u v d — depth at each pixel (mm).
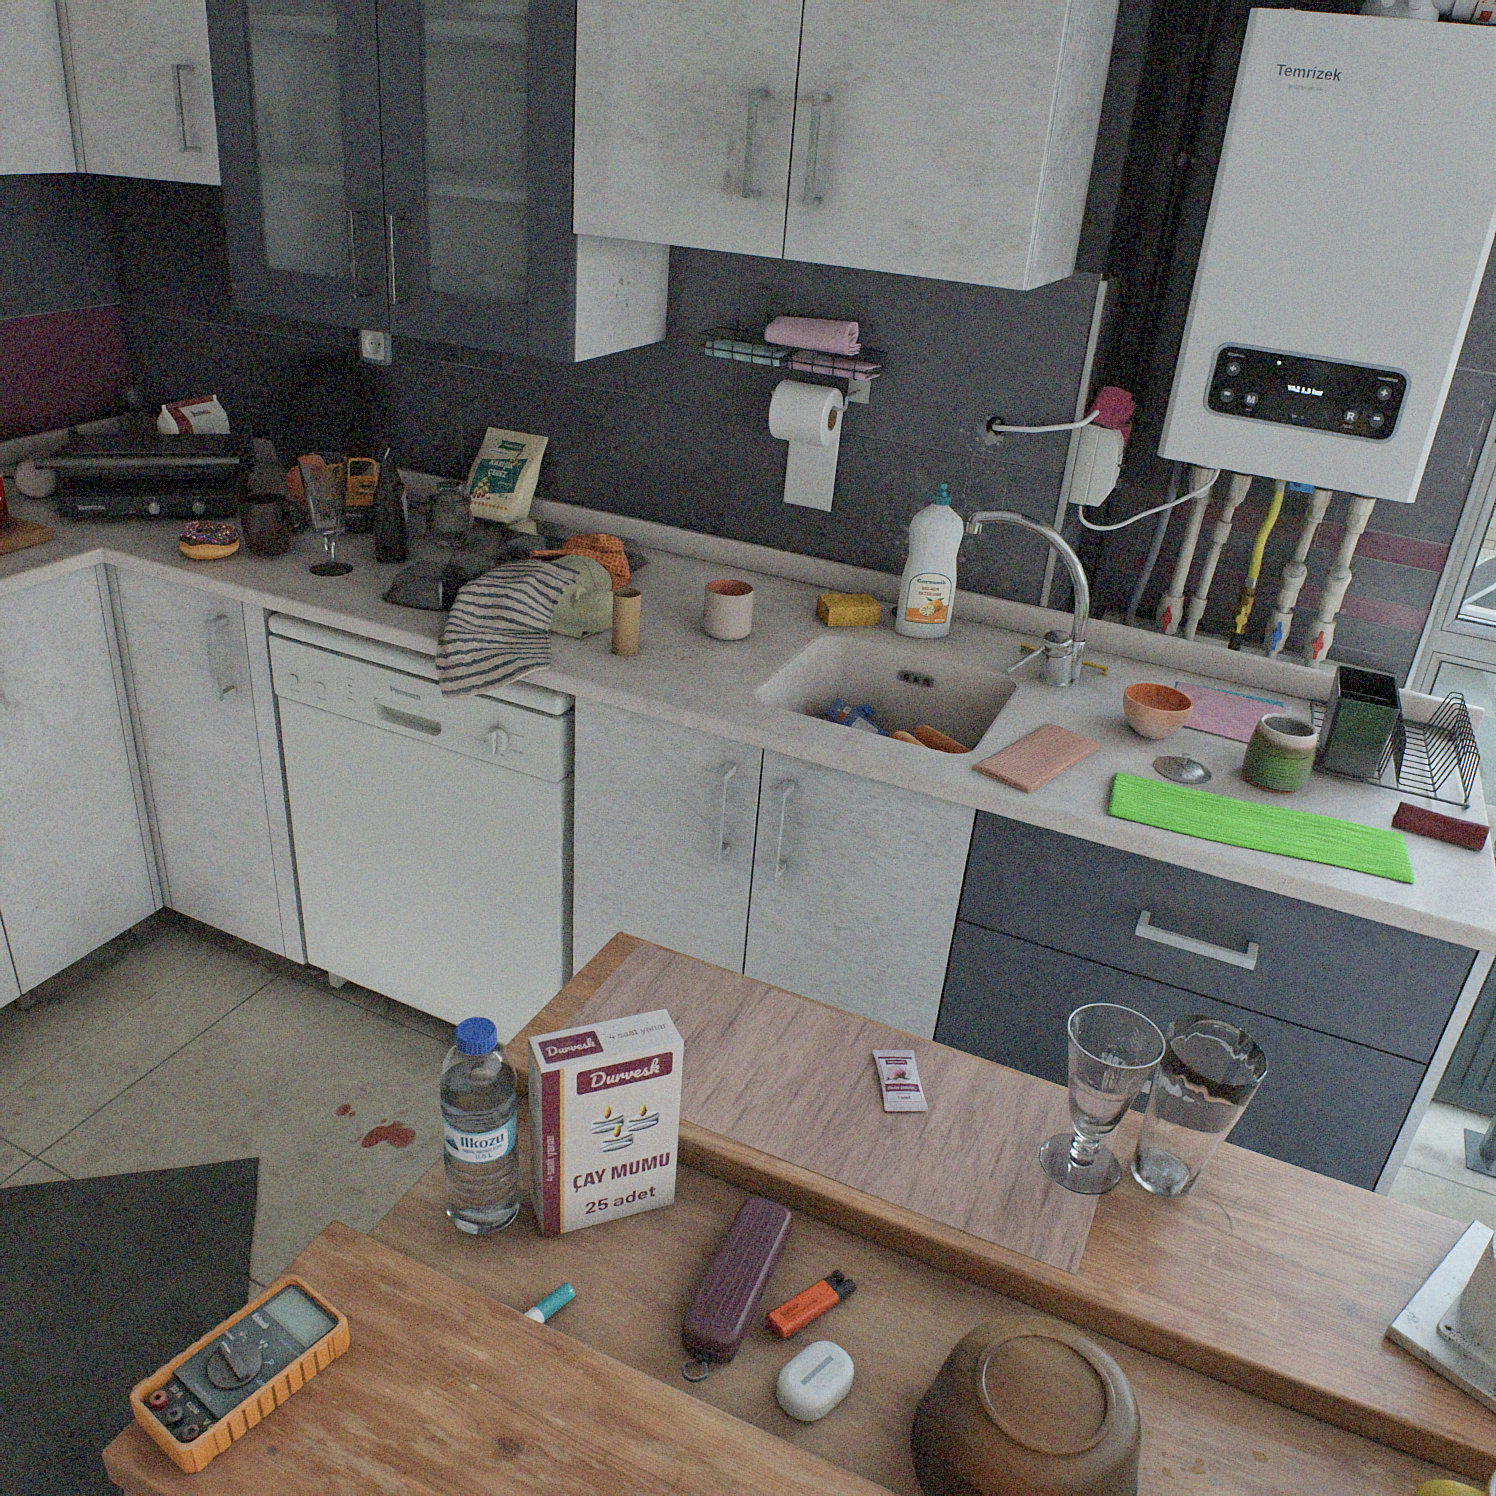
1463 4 1618
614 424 2339
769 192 1717
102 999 2433
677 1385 930
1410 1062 1527
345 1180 2081
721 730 1757
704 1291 974
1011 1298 1023
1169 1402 944
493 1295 989
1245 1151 1146
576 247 1898
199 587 2112
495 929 2149
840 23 1588
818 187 1686
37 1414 1653
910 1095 1177
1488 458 1987
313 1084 2276
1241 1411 940
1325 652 2153
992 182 1588
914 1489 869
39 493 2392
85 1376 1711
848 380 2110
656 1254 1039
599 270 1969
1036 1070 1779
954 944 1754
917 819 1700
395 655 1992
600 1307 987
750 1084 1182
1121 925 1628
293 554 2220
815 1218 1086
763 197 1724
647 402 2291
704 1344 941
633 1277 1016
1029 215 1585
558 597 2007
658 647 1960
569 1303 988
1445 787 1727
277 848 2333
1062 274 1820
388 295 2062
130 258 2698
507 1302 984
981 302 1964
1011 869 1667
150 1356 1750
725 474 2280
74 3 2099
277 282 2147
